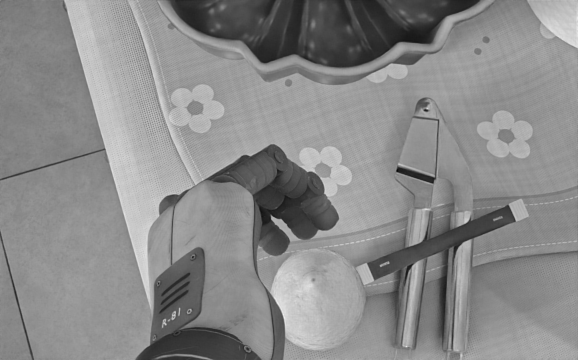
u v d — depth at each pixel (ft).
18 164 5.480
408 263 2.671
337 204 2.771
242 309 1.855
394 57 2.518
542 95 2.835
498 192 2.783
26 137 5.508
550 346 2.718
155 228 2.077
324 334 2.504
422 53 2.536
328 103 2.822
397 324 2.676
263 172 2.110
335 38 2.842
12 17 5.629
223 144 2.796
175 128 2.802
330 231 2.758
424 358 2.705
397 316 2.681
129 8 2.871
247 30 2.833
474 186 2.785
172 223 2.038
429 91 2.832
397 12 2.844
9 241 5.404
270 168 2.130
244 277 1.899
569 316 2.733
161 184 2.781
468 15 2.539
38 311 5.340
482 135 2.812
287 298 2.492
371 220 2.765
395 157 2.797
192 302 1.881
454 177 2.740
